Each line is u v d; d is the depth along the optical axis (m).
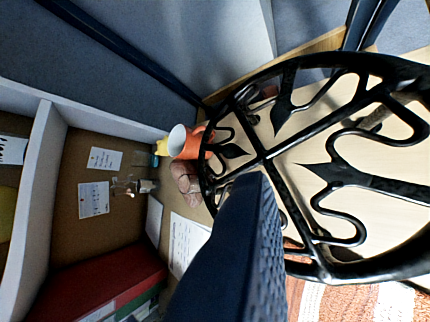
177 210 0.357
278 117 0.098
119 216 0.456
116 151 0.461
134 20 0.437
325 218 0.135
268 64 0.559
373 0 0.276
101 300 0.225
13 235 0.159
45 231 0.255
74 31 0.387
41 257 0.234
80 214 0.361
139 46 0.550
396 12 0.481
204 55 0.599
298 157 0.165
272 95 0.503
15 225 0.161
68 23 0.359
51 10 0.319
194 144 0.228
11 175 0.249
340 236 0.123
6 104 0.213
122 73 0.535
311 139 0.157
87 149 0.388
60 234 0.316
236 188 0.052
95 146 0.407
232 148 0.127
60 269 0.294
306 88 0.168
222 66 0.662
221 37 0.505
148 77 0.643
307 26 0.760
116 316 0.233
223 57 0.605
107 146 0.437
